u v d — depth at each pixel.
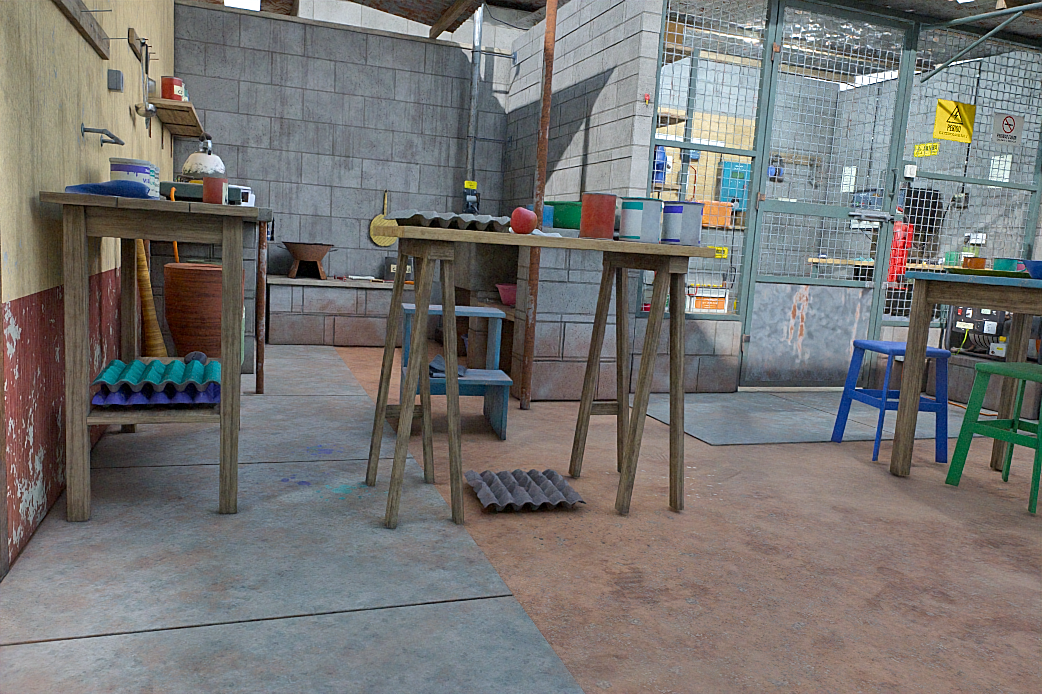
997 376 4.187
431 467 2.312
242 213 1.838
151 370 1.981
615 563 1.837
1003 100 4.633
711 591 1.718
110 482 2.145
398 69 5.367
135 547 1.730
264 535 1.846
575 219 3.664
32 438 1.755
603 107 4.137
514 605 1.572
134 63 3.219
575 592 1.668
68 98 2.049
